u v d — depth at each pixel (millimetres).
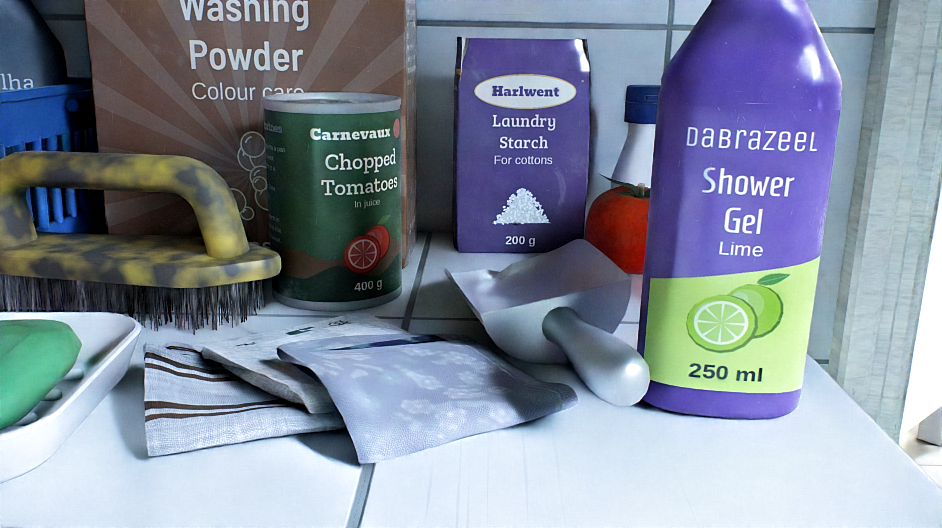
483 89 545
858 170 617
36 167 419
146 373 336
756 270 316
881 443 319
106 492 277
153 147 513
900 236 620
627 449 311
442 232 632
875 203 607
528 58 544
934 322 1427
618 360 298
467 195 562
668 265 324
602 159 623
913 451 1573
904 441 1611
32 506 268
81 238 453
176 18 492
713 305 322
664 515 269
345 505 272
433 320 443
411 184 545
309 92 489
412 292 489
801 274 318
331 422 316
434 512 269
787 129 302
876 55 592
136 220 525
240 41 495
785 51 299
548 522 264
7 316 372
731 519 268
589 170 625
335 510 269
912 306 635
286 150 435
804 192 309
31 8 536
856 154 619
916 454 1562
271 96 465
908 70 583
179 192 414
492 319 374
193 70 500
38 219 511
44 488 279
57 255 419
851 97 608
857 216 617
